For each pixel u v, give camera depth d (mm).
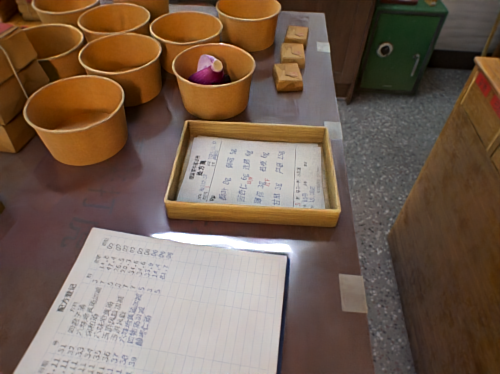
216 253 455
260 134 610
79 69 707
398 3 2112
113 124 556
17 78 556
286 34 852
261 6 878
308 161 575
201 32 817
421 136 2179
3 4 2392
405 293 1427
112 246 457
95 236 466
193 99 632
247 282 429
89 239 463
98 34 717
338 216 484
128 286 423
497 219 904
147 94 681
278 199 520
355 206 1801
